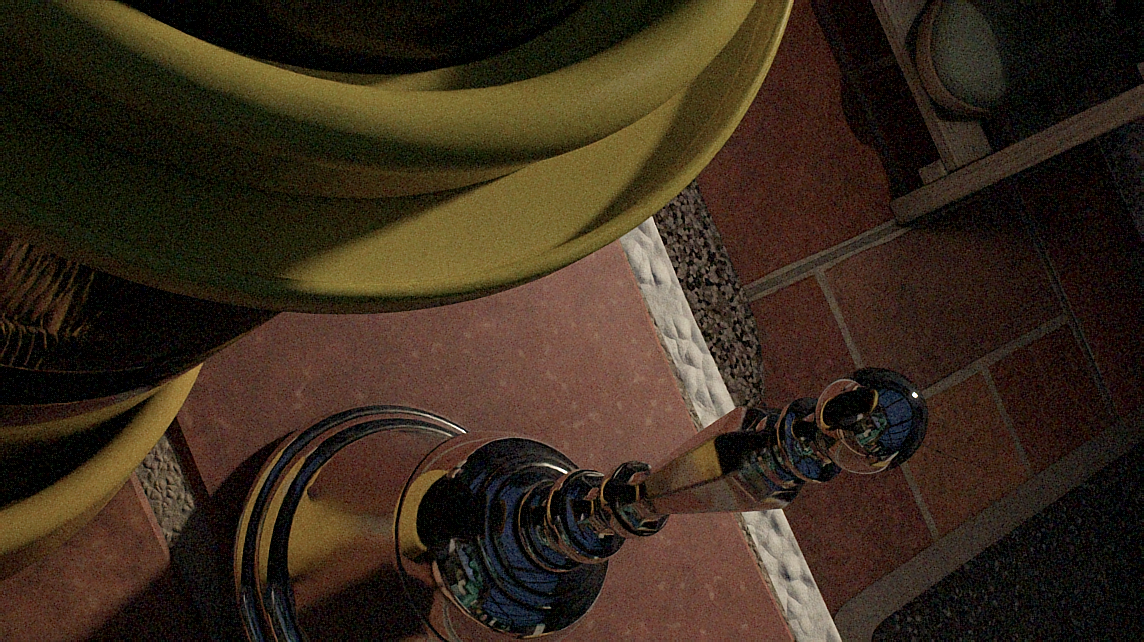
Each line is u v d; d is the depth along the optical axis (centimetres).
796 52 129.0
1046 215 139.8
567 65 14.4
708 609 32.6
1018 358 133.6
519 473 25.6
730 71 16.0
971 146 126.0
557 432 31.8
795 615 33.9
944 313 130.4
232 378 28.6
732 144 123.1
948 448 126.9
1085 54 128.7
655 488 23.1
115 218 12.3
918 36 123.7
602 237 14.3
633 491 23.6
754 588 33.3
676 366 33.9
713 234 119.0
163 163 12.5
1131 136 144.1
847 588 118.2
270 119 11.9
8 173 12.0
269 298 12.6
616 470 23.8
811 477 21.0
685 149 15.4
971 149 125.9
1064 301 138.6
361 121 12.2
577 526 24.4
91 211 12.2
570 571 25.5
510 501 25.3
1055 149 118.6
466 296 13.6
